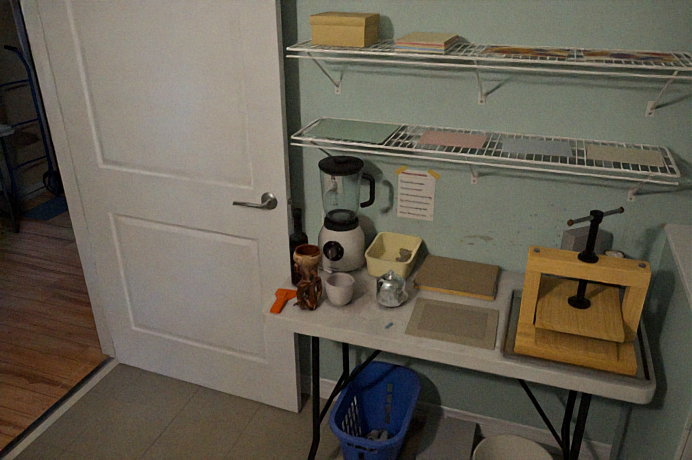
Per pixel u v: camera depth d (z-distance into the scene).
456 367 2.218
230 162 2.008
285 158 1.931
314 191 2.102
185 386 2.571
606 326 1.484
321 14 1.683
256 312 2.257
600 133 1.699
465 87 1.772
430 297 1.815
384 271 1.906
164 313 2.452
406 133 1.801
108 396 2.518
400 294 1.734
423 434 2.192
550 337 1.549
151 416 2.405
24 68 4.344
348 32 1.636
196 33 1.849
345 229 1.901
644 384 1.439
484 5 1.659
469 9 1.677
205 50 1.863
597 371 1.459
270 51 1.780
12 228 4.055
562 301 1.591
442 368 2.242
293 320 1.709
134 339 2.594
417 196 1.975
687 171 1.664
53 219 4.189
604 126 1.687
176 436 2.305
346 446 1.957
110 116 2.118
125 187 2.233
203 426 2.353
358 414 2.227
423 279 1.876
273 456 2.212
